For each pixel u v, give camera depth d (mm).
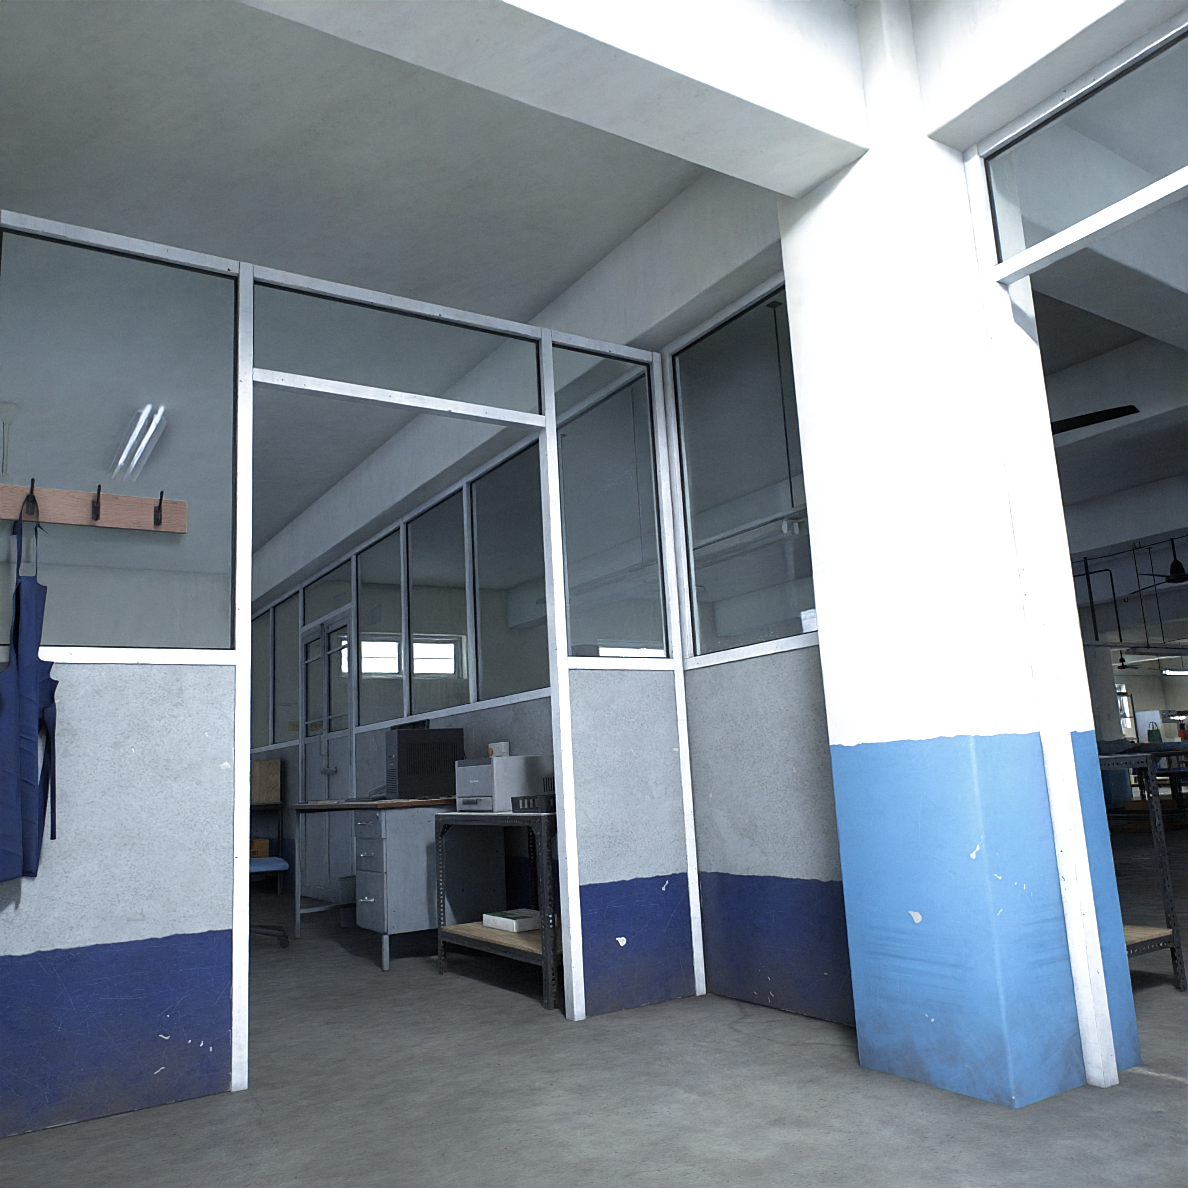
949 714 2593
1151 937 3387
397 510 6539
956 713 2575
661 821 3818
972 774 2526
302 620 8570
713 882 3798
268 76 3160
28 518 2816
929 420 2695
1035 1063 2443
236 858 2982
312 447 6588
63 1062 2664
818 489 3034
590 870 3616
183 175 3638
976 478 2743
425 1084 2834
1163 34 2499
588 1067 2912
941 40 2881
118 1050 2736
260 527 8491
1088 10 2498
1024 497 2760
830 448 3000
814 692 3402
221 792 2997
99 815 2814
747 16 2734
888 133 2868
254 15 2910
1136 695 23402
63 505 2870
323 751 7852
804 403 3103
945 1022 2554
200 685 3020
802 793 3426
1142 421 5576
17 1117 2590
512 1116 2523
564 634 3734
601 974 3564
